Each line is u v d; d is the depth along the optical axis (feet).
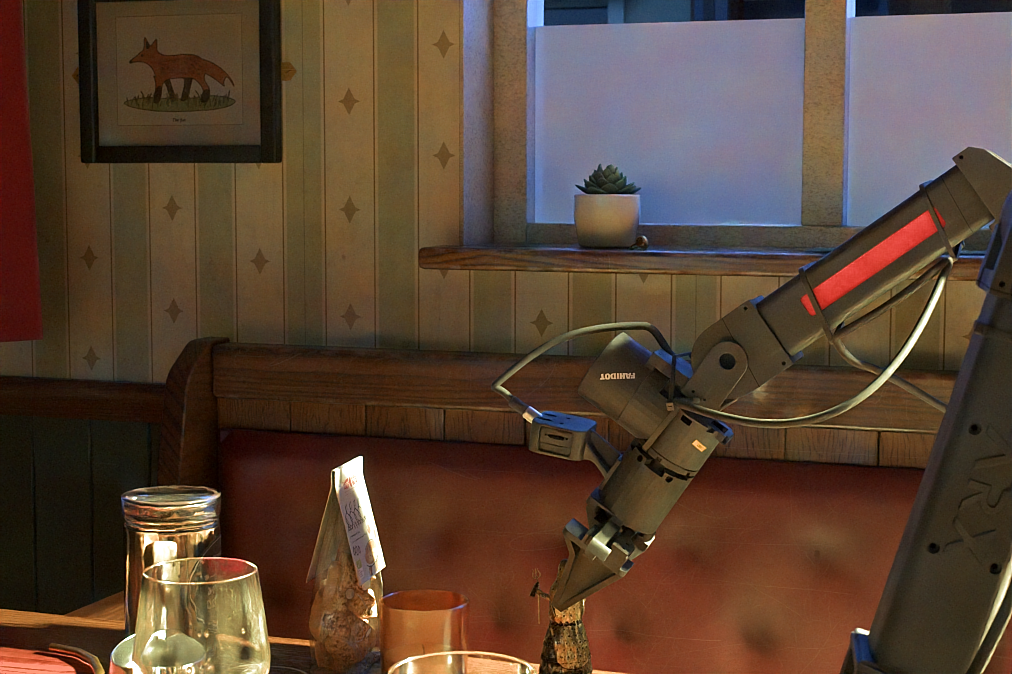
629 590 6.778
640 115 7.454
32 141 7.959
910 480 6.407
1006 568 2.693
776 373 4.376
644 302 7.029
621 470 4.571
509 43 7.510
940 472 2.703
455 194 7.270
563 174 7.596
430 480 7.024
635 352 4.542
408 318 7.392
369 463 7.111
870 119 7.124
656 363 4.499
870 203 7.153
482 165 7.452
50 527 8.107
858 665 2.730
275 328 7.614
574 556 4.578
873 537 6.427
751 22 7.257
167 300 7.788
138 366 7.869
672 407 4.410
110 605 6.791
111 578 8.016
